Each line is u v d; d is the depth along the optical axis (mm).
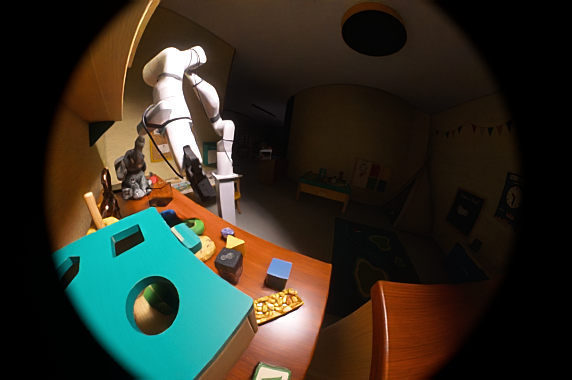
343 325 122
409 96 1479
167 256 68
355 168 2495
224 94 1608
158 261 60
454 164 991
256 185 2996
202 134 1538
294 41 1132
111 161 493
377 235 1524
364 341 60
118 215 197
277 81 2630
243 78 2470
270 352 76
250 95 3747
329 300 698
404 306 63
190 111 1225
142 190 343
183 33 509
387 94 1795
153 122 124
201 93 391
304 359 66
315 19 646
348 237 1484
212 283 62
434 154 1594
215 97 450
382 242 1365
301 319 128
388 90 1695
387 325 51
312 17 622
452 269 484
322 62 1575
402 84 1269
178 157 164
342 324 126
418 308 52
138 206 282
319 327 114
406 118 1864
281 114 6391
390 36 437
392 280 775
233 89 3158
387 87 1612
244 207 1943
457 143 866
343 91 2228
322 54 1346
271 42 1184
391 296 81
